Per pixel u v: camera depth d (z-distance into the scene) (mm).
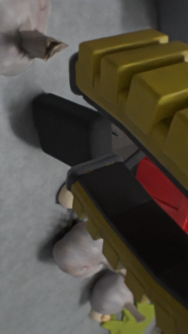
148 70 84
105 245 125
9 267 317
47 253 352
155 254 110
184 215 371
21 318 371
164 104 73
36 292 369
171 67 79
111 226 120
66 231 359
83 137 225
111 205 124
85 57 90
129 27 291
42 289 376
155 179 388
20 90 239
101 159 137
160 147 77
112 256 123
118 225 118
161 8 299
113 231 120
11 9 159
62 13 236
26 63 180
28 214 304
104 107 93
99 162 136
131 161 265
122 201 125
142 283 111
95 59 88
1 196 271
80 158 242
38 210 311
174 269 106
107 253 126
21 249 318
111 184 130
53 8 229
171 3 289
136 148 276
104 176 132
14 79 232
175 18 297
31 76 241
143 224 119
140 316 431
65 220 348
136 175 405
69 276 406
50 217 329
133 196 127
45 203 314
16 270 327
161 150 77
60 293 409
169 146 73
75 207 138
